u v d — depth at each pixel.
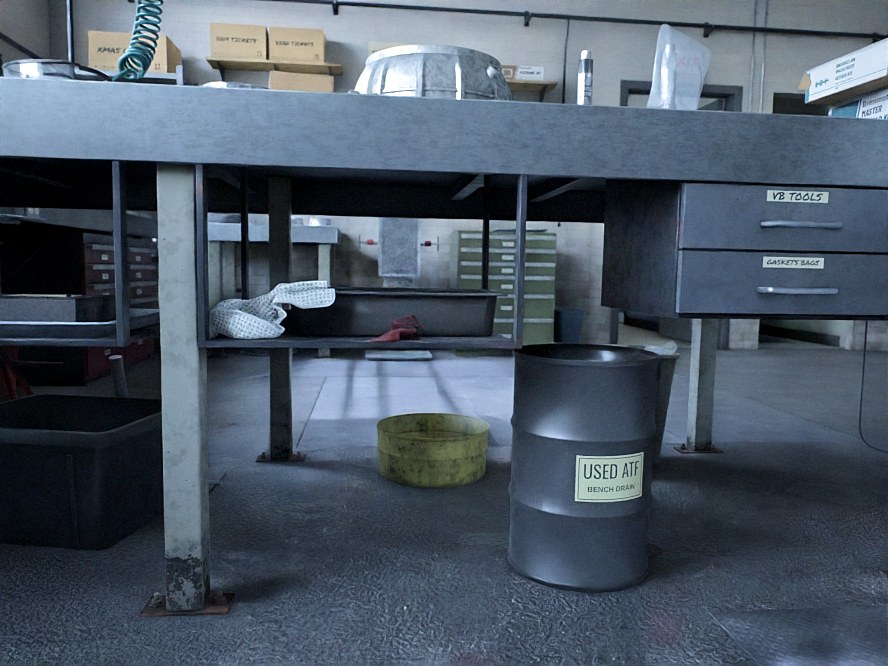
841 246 1.268
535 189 2.179
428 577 1.386
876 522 1.743
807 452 2.420
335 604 1.268
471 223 5.308
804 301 1.270
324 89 1.590
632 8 5.289
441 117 1.159
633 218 1.460
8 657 1.079
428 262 5.300
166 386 1.178
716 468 2.200
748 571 1.442
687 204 1.227
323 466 2.141
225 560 1.447
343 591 1.319
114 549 1.492
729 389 3.709
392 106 1.148
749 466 2.230
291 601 1.276
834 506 1.858
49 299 1.158
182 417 1.186
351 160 1.149
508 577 1.393
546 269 4.889
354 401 3.184
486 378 3.927
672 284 1.267
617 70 5.322
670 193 1.279
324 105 1.136
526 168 1.184
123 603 1.257
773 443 2.540
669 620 1.232
